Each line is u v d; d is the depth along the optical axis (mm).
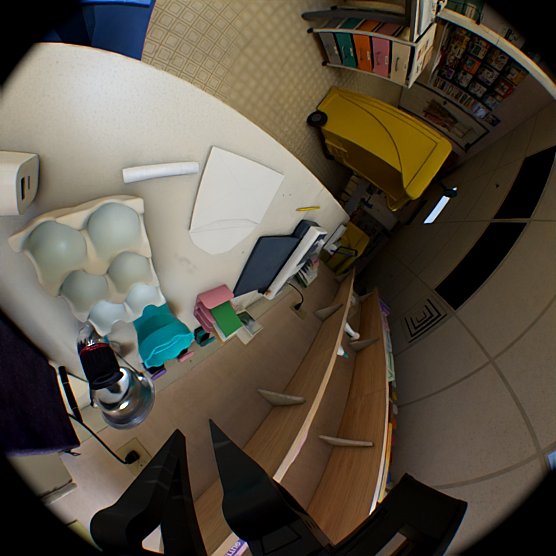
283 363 597
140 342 136
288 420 282
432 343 825
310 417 255
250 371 498
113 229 79
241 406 373
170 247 158
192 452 183
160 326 158
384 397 394
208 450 209
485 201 778
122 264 104
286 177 241
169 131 69
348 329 814
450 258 1198
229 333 304
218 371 435
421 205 3510
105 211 65
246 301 635
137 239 92
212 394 360
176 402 278
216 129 97
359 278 5347
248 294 585
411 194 806
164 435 182
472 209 1028
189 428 237
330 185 2723
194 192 136
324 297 1229
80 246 53
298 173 256
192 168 104
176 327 175
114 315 110
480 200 881
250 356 550
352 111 812
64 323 54
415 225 3128
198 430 246
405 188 822
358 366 728
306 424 237
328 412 473
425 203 3209
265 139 146
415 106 1405
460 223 1234
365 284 4103
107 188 59
